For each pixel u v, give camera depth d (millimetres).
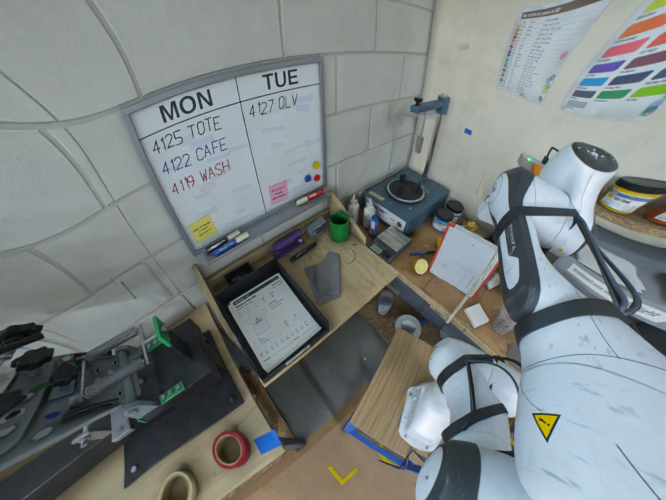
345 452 1187
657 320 436
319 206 1035
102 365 421
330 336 1697
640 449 104
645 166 534
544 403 140
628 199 502
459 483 155
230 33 438
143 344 438
